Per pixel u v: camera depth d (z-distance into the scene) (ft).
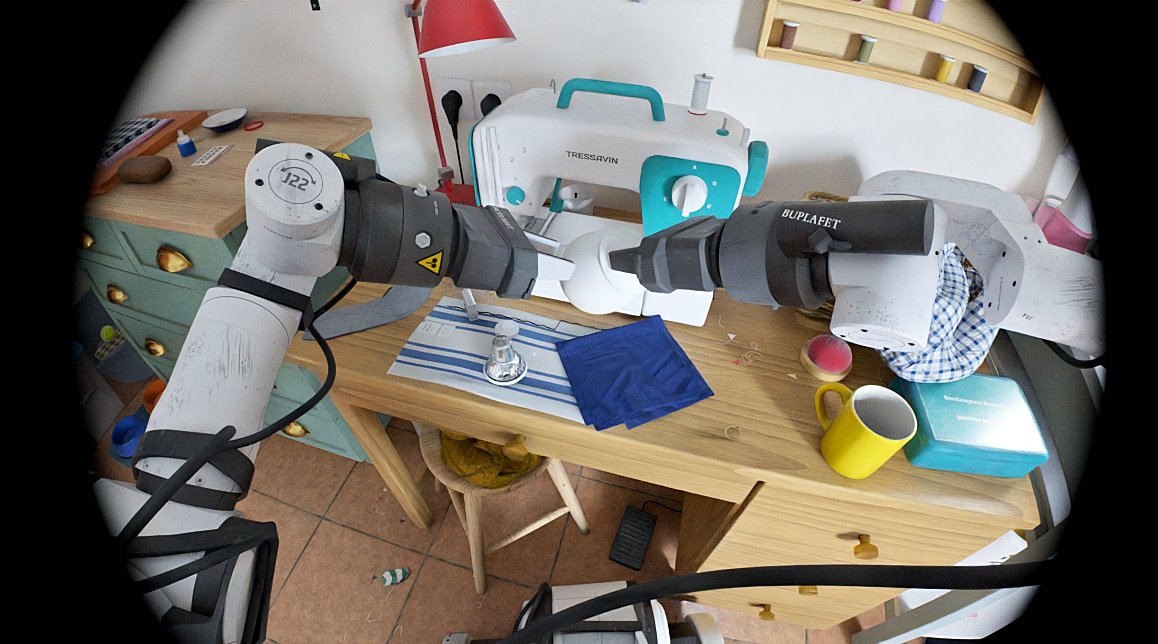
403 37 2.720
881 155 2.516
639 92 1.769
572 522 4.021
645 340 2.231
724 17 2.250
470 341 2.204
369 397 2.229
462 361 2.112
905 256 0.921
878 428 1.784
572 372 2.078
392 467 3.089
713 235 1.279
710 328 2.329
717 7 2.225
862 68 2.093
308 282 1.214
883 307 0.921
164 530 0.670
